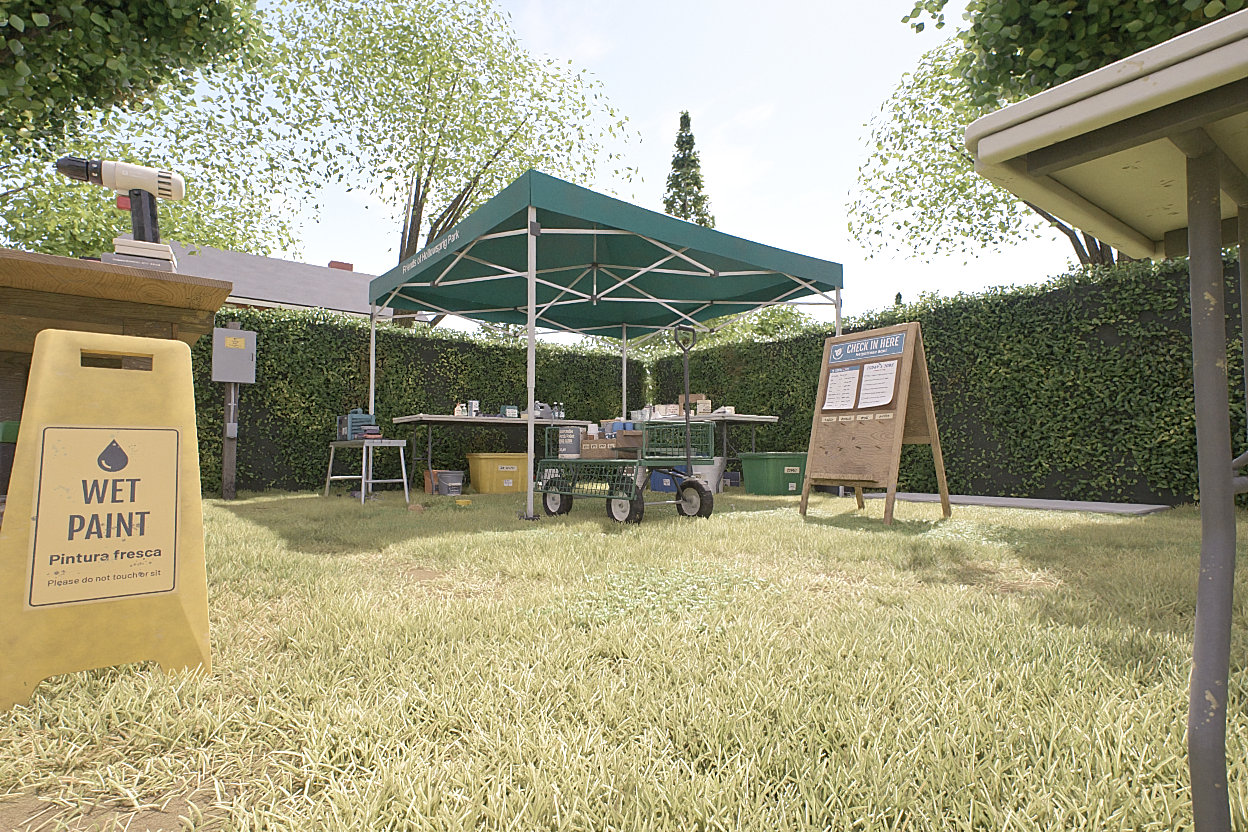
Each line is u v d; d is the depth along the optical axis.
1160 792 0.648
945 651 1.108
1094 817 0.631
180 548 1.141
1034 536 2.813
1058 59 4.710
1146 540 2.680
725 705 0.888
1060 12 4.450
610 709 0.865
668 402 8.391
